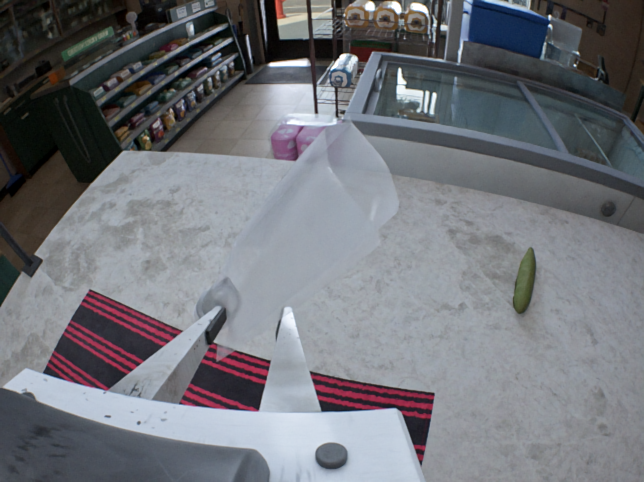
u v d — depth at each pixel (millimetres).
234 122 2510
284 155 1179
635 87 2052
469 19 999
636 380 346
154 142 2201
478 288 522
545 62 965
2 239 1816
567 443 319
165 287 557
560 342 433
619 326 426
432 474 334
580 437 318
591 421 329
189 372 121
